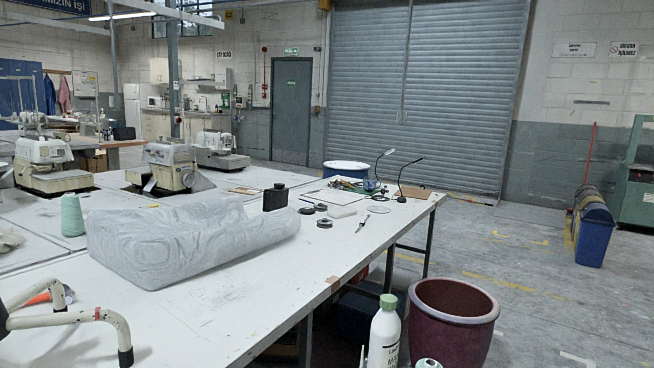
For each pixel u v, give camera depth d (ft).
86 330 3.047
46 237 4.740
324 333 7.336
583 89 16.370
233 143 9.421
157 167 6.848
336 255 4.771
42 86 27.004
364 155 21.996
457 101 18.960
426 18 19.151
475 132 18.745
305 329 4.076
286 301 3.640
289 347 6.580
